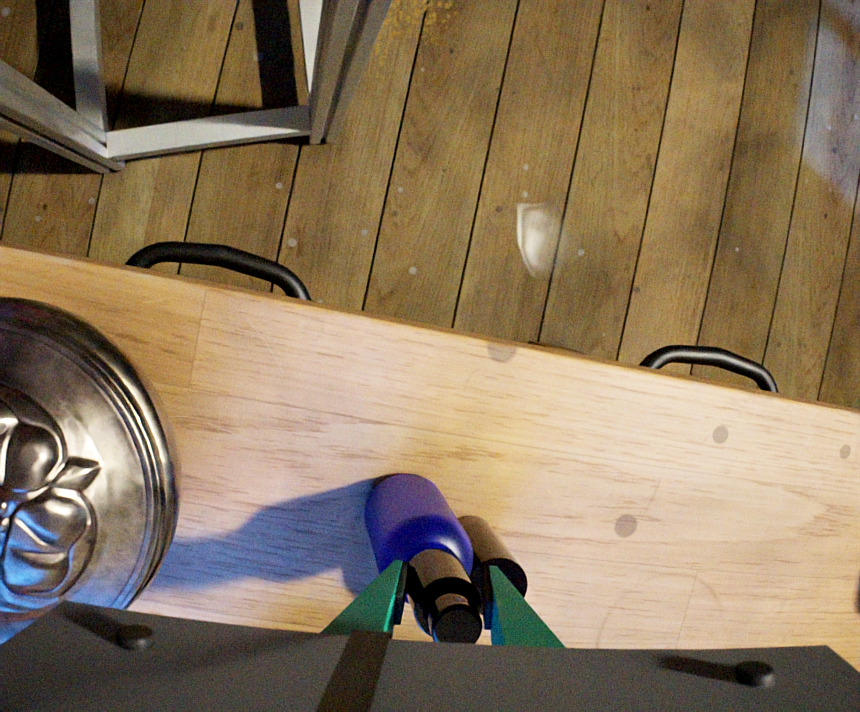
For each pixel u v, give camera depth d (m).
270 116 1.013
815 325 1.363
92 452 0.224
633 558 0.333
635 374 0.325
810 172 1.332
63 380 0.223
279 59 1.139
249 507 0.299
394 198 1.194
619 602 0.334
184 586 0.296
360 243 1.190
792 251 1.339
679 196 1.285
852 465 0.353
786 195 1.326
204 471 0.294
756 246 1.323
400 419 0.307
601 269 1.270
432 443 0.310
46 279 0.275
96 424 0.226
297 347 0.296
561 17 1.216
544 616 0.328
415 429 0.308
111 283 0.280
